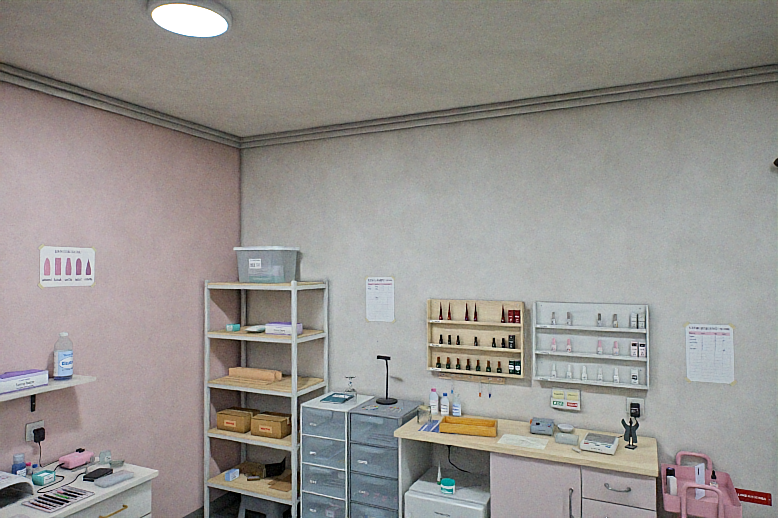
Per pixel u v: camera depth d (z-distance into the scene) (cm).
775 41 233.9
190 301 364.5
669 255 284.0
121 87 289.8
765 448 265.3
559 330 306.7
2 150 259.4
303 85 286.9
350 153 368.8
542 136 312.9
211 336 367.8
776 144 264.5
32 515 220.6
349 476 321.6
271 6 199.2
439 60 252.4
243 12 203.9
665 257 284.8
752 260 268.2
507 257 321.1
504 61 254.1
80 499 233.8
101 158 306.0
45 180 277.6
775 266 264.2
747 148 269.6
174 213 352.8
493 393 324.1
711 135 276.3
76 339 291.8
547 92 300.5
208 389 370.1
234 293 403.5
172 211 351.4
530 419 307.9
